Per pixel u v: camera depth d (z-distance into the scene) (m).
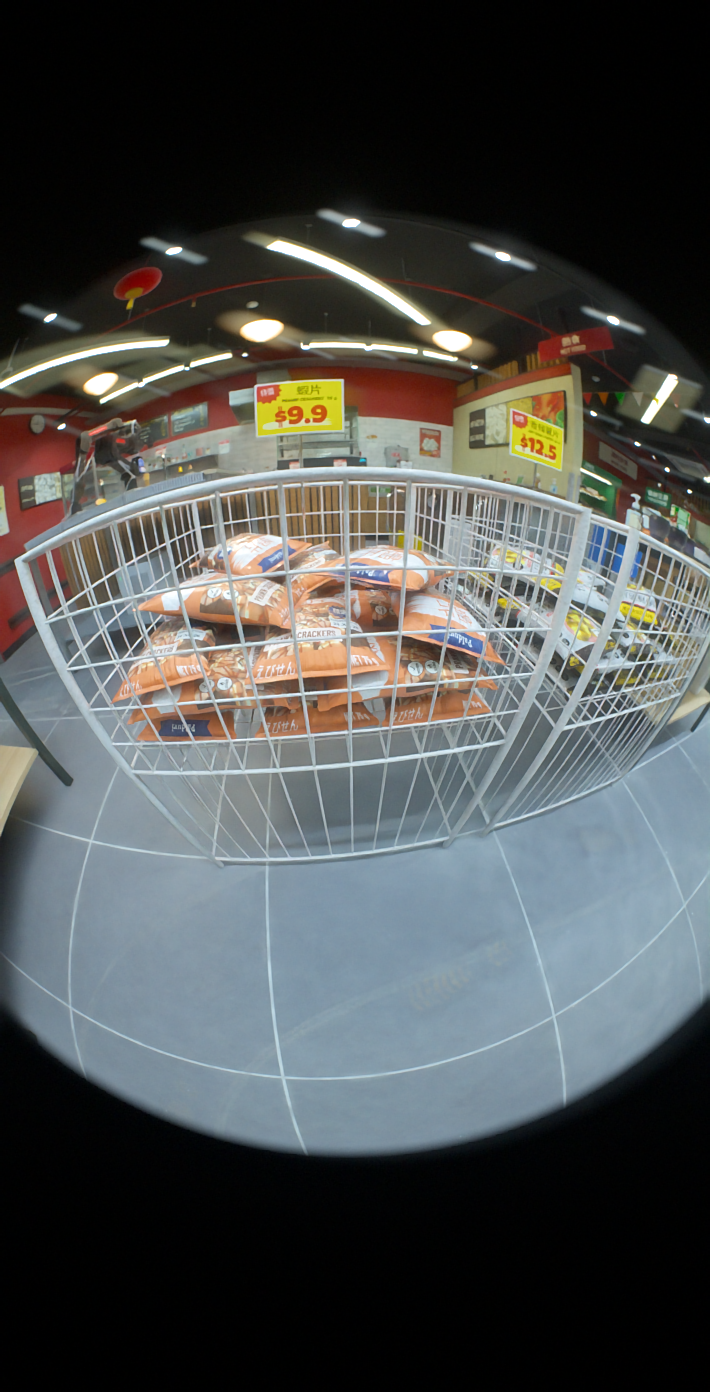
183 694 0.346
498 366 1.724
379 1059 0.229
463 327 1.240
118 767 0.852
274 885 0.599
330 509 1.954
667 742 0.836
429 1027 0.292
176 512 1.759
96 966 0.289
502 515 0.896
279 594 0.409
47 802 0.661
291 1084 0.154
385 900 0.571
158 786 0.809
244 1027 0.282
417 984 0.391
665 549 0.222
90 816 0.670
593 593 0.446
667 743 0.832
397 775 0.873
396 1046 0.258
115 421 0.767
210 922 0.498
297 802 0.800
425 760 0.830
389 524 1.543
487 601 0.724
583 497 3.805
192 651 0.258
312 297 1.019
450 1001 0.343
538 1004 0.272
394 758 0.396
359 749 0.959
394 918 0.532
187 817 0.733
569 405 1.223
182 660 0.340
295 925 0.518
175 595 0.362
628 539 0.224
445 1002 0.342
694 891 0.290
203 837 0.688
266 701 0.358
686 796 0.595
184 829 0.484
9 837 0.476
